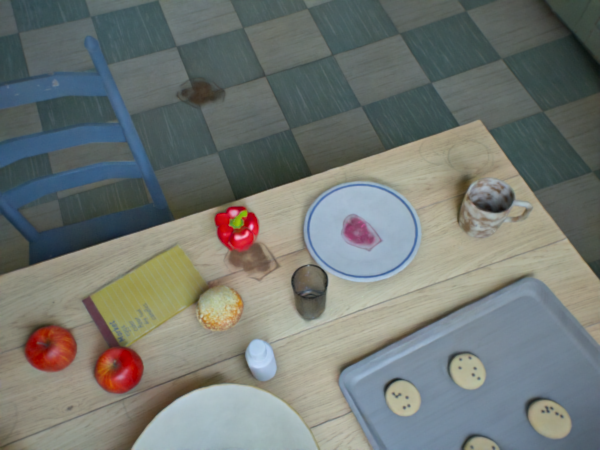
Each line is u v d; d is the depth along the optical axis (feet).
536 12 7.996
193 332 3.336
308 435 2.746
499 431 2.997
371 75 7.626
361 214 3.664
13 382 3.250
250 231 3.354
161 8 8.440
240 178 6.900
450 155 3.884
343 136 7.147
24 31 8.272
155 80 7.753
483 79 7.480
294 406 3.101
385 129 7.167
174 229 3.694
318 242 3.544
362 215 3.660
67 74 3.827
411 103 7.352
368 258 3.504
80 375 3.247
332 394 3.123
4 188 6.964
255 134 7.228
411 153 3.909
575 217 6.416
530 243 3.526
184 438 2.931
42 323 3.414
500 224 3.427
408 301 3.371
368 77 7.612
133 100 7.592
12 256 6.498
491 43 7.777
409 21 8.074
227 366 3.227
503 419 3.024
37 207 6.811
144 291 3.454
